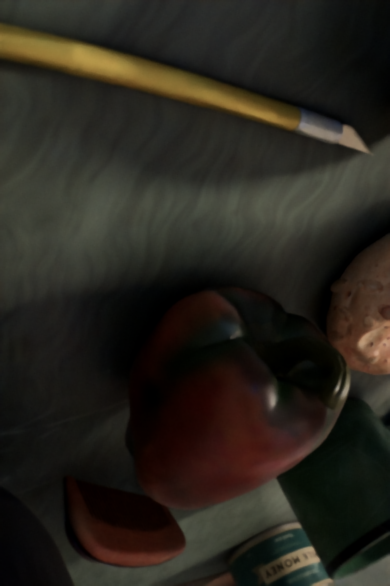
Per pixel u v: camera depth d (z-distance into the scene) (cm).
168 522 29.4
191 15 12.8
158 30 12.7
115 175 15.2
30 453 22.9
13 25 11.2
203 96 13.7
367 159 18.9
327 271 22.6
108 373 21.3
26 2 11.0
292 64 15.0
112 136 14.3
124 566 24.0
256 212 18.5
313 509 28.7
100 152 14.5
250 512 40.2
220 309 16.5
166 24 12.7
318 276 22.6
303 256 21.3
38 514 27.0
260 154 16.8
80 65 11.8
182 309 17.0
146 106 14.1
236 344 15.8
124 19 12.2
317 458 29.4
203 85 13.5
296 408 15.4
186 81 13.2
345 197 19.9
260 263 20.5
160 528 28.1
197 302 16.8
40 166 14.0
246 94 14.3
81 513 23.5
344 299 22.3
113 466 26.6
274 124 15.3
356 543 26.1
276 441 15.0
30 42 11.0
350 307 22.1
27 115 12.9
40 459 23.5
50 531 29.0
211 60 13.9
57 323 18.2
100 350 20.1
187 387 15.8
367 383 32.4
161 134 14.9
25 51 11.0
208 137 15.6
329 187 19.1
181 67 13.7
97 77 12.3
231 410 14.8
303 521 29.7
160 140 15.0
